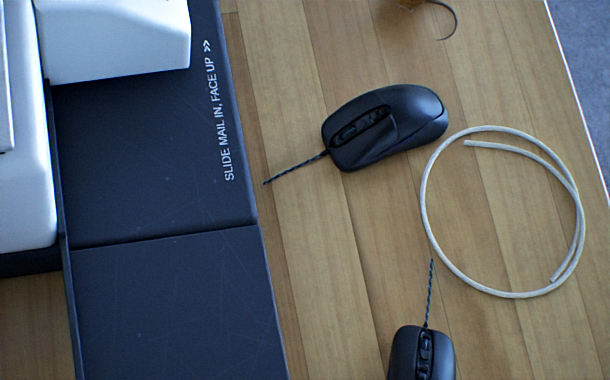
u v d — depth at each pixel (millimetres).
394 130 726
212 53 726
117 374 636
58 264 676
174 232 676
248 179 694
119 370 637
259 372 644
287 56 766
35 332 673
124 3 654
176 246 671
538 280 716
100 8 645
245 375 643
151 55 689
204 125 705
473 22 792
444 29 787
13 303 679
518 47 787
